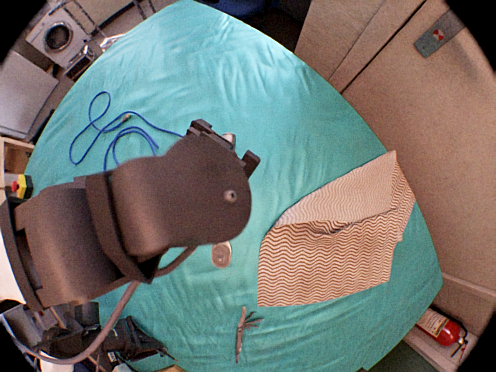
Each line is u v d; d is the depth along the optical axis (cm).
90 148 30.5
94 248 7.1
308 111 31.0
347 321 29.4
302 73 31.3
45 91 95.3
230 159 9.2
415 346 40.8
